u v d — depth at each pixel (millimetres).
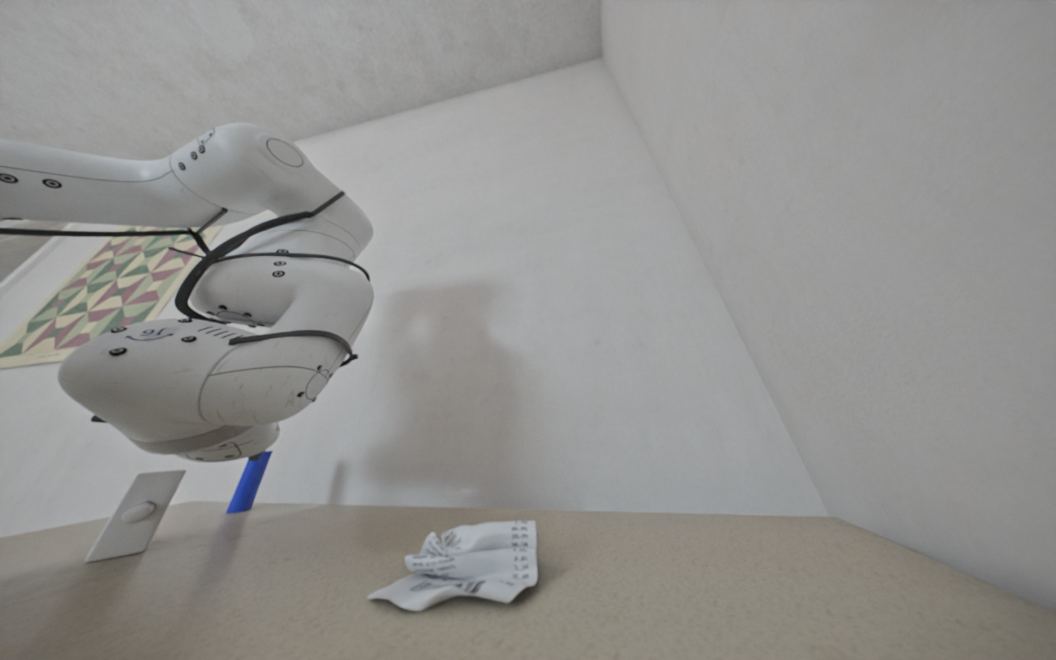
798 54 190
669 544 177
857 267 179
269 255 243
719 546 172
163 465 436
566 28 750
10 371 668
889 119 146
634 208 488
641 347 364
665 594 127
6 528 442
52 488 462
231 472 404
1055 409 110
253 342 194
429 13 714
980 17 109
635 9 472
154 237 863
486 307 451
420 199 650
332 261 286
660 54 409
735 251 316
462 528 161
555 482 310
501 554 143
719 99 289
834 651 94
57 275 889
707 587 131
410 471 350
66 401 566
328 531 221
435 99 902
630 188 515
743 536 185
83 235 250
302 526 235
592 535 195
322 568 162
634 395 336
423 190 666
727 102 277
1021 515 126
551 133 667
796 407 265
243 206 290
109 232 263
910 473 172
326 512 272
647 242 445
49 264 949
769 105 224
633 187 515
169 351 172
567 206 528
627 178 530
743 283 313
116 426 181
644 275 416
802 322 236
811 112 189
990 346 125
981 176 118
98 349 164
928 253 141
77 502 437
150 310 663
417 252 557
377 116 946
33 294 857
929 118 130
